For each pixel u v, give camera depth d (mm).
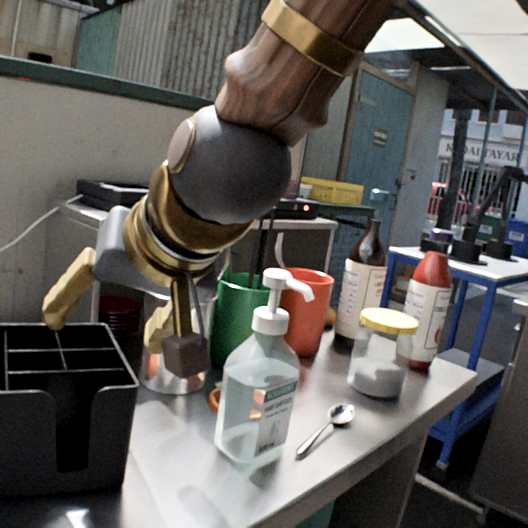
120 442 399
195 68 3075
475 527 1635
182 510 402
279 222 868
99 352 463
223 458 490
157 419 544
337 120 3762
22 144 682
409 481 880
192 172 265
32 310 759
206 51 3003
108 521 372
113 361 464
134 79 3525
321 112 254
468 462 2084
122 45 3617
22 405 349
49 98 693
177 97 857
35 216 726
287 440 543
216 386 650
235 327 687
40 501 376
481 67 4300
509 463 1564
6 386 361
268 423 486
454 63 4394
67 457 424
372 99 4002
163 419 546
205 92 3012
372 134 4129
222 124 261
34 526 347
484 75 4397
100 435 388
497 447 1593
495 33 3312
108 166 800
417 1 3020
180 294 326
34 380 394
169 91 841
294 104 243
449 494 1831
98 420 383
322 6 216
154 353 443
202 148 260
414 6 3206
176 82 3194
